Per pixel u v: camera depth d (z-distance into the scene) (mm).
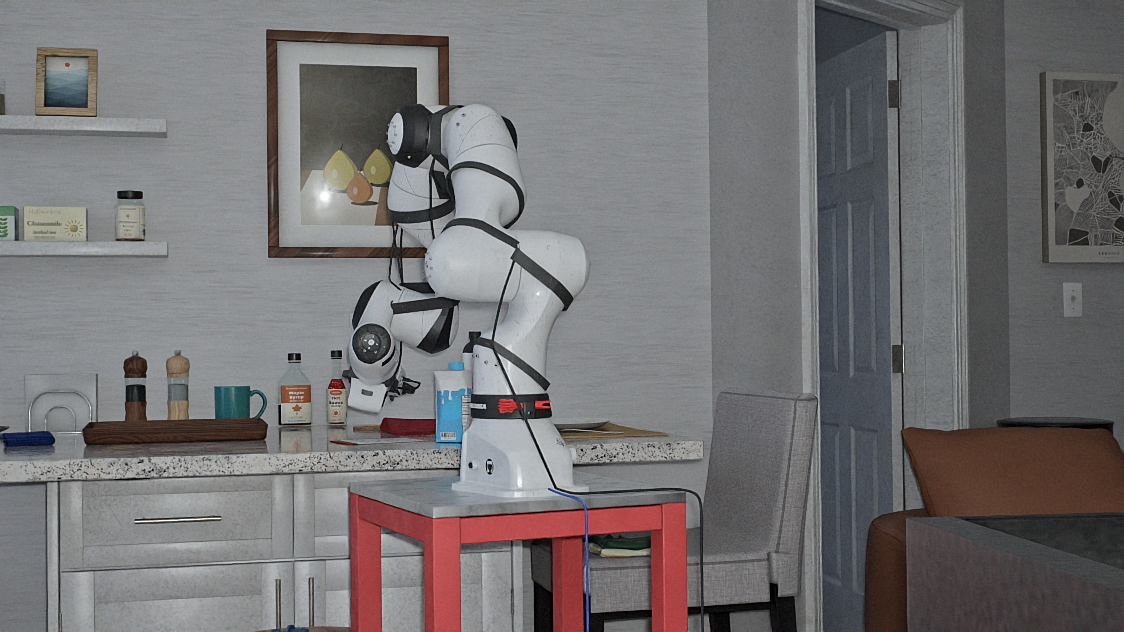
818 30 5925
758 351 3736
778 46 3828
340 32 3359
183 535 2765
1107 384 4883
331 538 2825
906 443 3728
